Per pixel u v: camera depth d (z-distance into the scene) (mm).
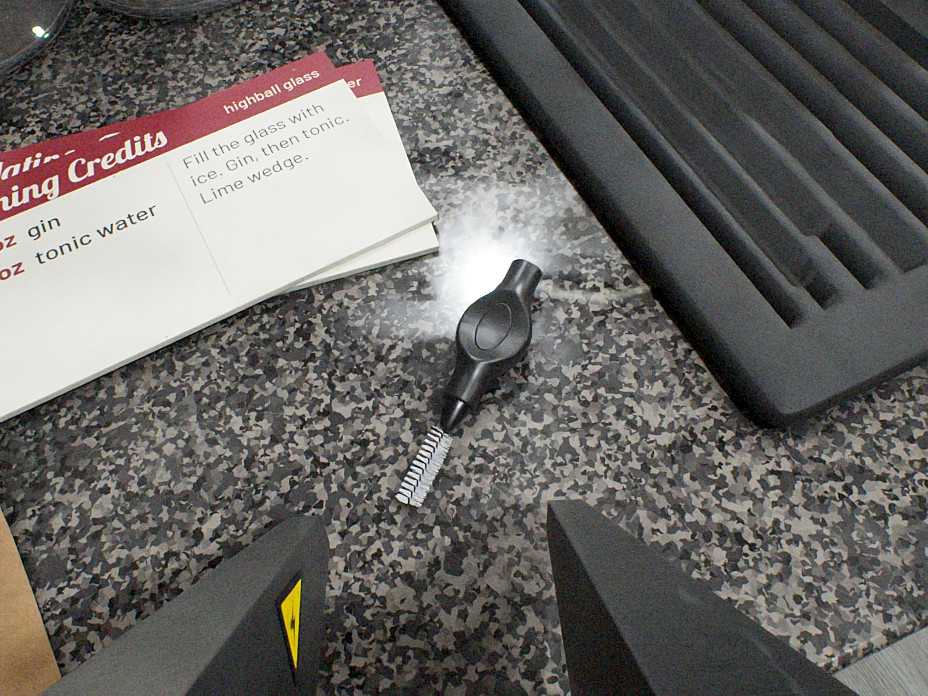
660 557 105
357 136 214
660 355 178
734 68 214
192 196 207
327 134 216
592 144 202
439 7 247
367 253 196
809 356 166
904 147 197
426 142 218
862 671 963
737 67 213
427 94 227
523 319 175
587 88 212
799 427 167
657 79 211
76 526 167
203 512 167
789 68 211
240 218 202
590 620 101
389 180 205
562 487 164
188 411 180
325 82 226
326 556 147
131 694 73
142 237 201
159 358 188
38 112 235
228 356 186
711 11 228
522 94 217
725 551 155
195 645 85
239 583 106
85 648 154
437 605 154
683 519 159
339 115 219
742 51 214
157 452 175
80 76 242
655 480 163
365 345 185
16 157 223
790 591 150
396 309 190
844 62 209
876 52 211
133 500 169
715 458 165
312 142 214
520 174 209
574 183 206
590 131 204
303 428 175
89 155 218
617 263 192
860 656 145
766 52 216
